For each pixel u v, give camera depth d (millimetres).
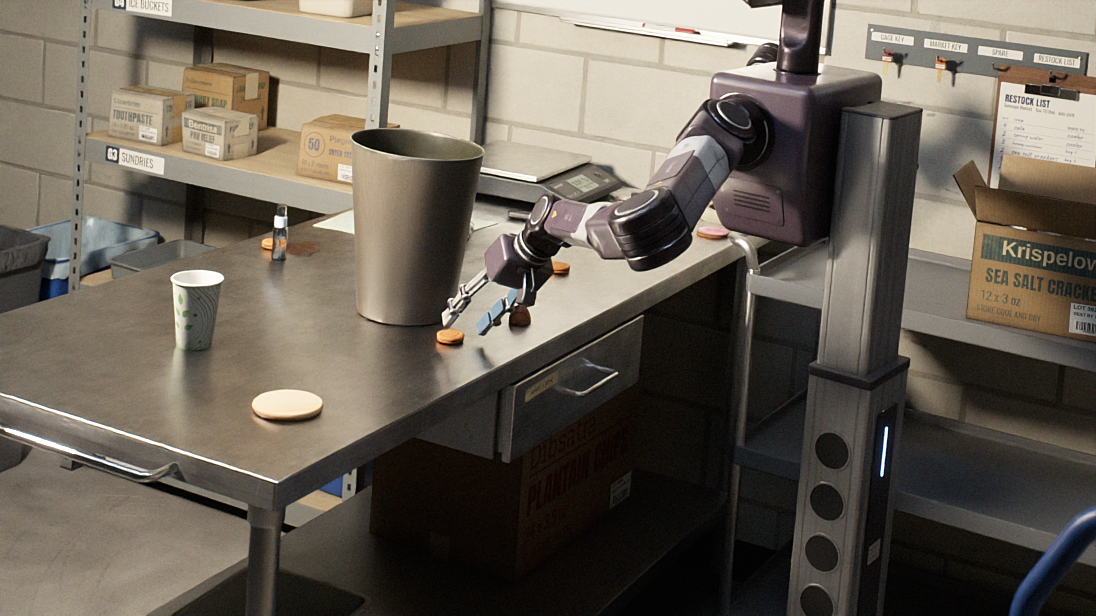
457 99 4068
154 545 3740
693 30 3711
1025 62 3404
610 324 2886
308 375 2421
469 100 4052
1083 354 2888
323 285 2875
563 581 3198
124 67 4573
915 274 3377
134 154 3943
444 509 3241
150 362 2423
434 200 2635
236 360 2460
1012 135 3402
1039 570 1461
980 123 3462
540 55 3949
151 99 3971
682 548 3441
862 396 2549
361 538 3315
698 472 3826
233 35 4384
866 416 2548
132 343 2499
